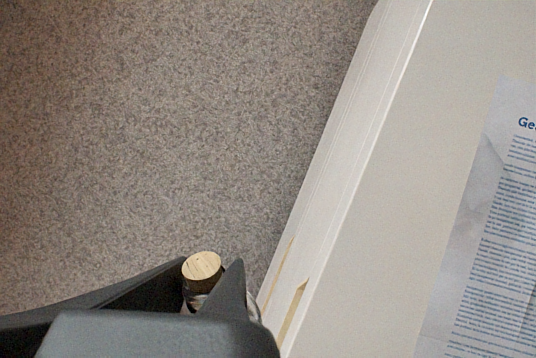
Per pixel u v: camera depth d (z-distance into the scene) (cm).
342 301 25.9
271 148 82.1
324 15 80.8
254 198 82.5
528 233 25.6
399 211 25.6
